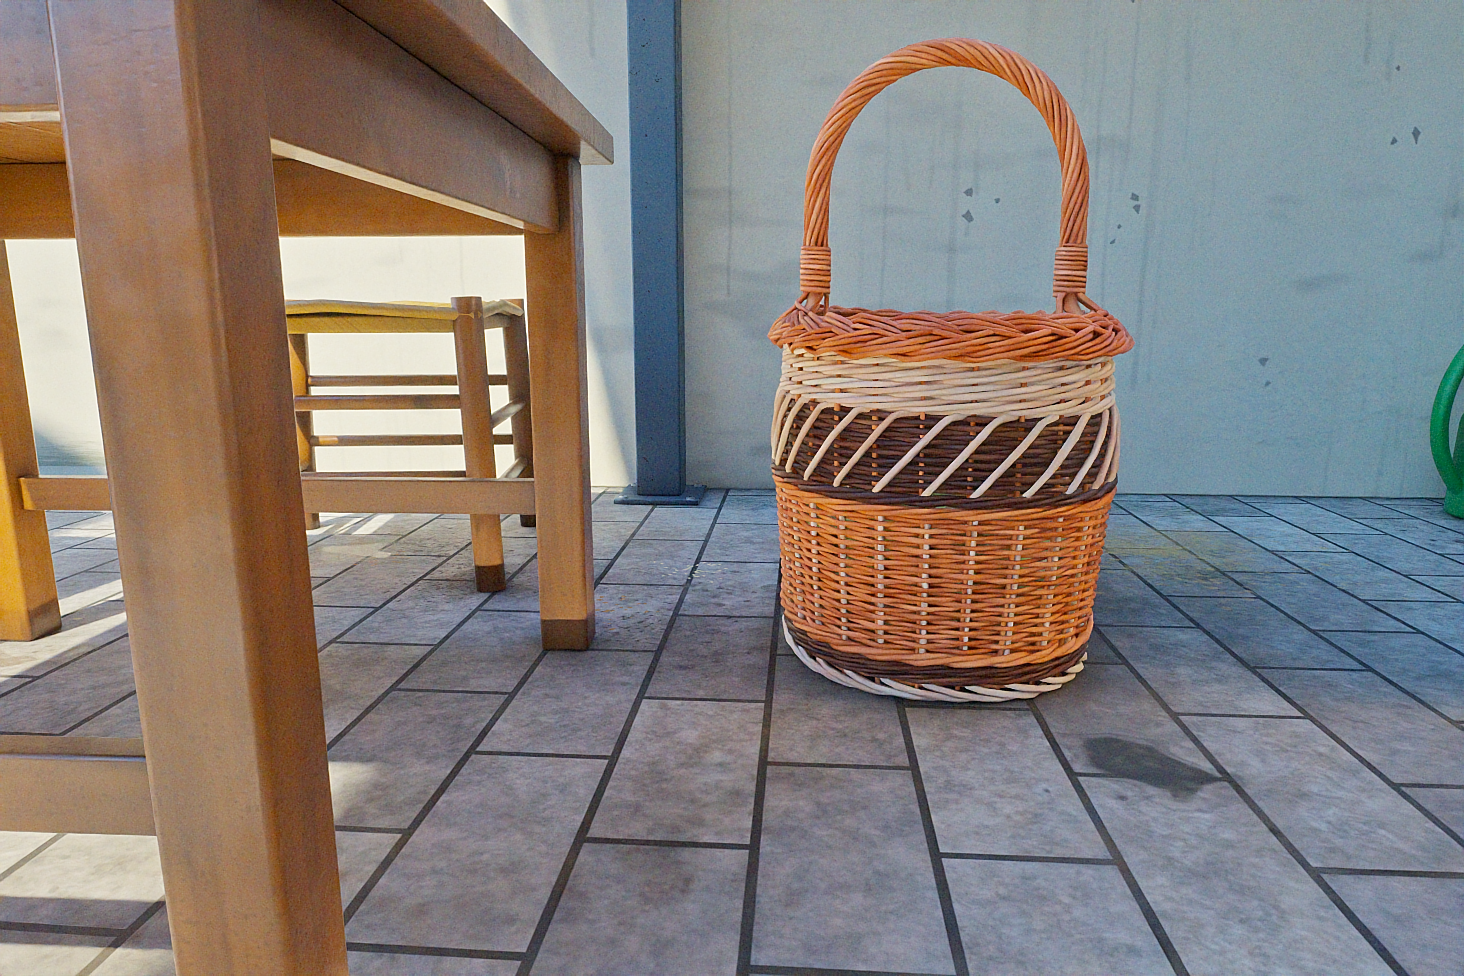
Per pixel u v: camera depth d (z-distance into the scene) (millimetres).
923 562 685
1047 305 1465
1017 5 1384
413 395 973
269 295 300
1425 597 980
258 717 298
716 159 1461
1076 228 801
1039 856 522
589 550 835
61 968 433
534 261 765
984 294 1470
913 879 501
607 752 644
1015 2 1383
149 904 480
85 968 433
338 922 351
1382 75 1363
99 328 275
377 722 691
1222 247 1428
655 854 525
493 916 471
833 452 710
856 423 688
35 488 837
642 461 1459
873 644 719
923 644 707
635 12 1330
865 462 689
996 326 630
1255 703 721
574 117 647
